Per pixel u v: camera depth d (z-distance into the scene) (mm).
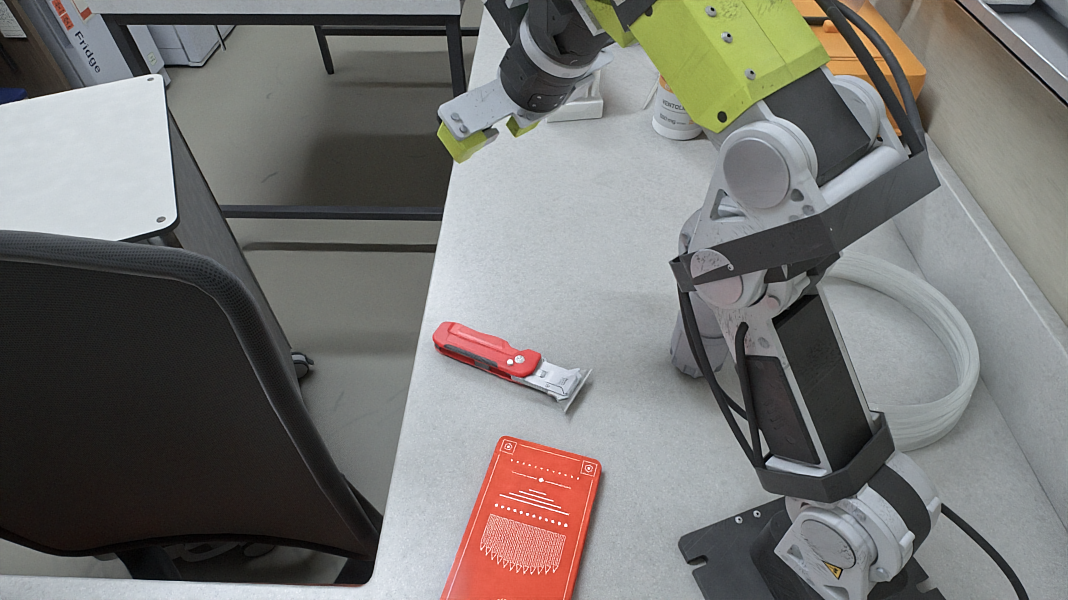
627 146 912
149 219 789
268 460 600
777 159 275
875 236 775
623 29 321
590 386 625
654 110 928
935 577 497
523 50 403
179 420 576
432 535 523
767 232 302
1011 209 617
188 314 472
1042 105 580
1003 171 629
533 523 517
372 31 2647
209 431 582
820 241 279
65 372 541
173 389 544
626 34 335
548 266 742
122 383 547
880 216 285
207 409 555
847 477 365
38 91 2112
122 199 817
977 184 667
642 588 493
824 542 389
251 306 455
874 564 380
